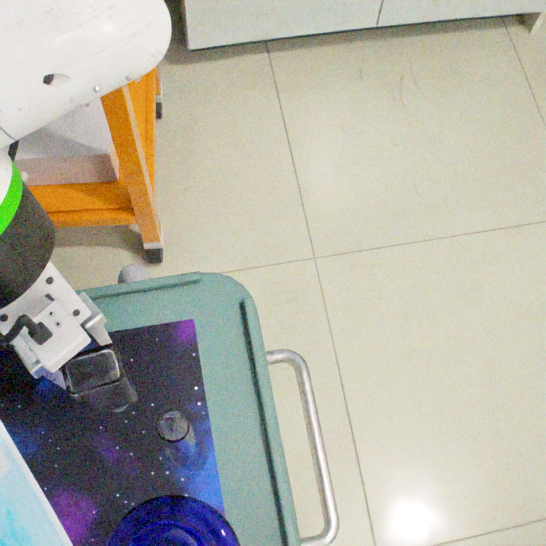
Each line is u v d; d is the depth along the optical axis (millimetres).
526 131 1644
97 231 1540
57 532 662
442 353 1453
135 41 388
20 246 469
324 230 1547
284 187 1582
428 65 1706
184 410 708
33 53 368
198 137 1625
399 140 1629
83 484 680
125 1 376
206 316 744
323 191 1580
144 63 405
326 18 1553
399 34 1738
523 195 1584
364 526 1331
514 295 1499
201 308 747
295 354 796
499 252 1534
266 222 1552
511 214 1566
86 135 1256
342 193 1579
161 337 734
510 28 1754
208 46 1576
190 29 1512
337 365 1444
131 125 1043
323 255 1526
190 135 1626
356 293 1497
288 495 671
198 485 682
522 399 1420
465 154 1619
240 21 1516
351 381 1431
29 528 663
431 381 1432
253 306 737
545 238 1547
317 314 1480
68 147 1247
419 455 1379
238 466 691
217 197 1571
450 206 1571
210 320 743
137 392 713
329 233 1544
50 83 382
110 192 1329
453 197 1579
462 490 1355
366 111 1655
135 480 683
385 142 1626
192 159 1604
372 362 1445
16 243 465
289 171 1596
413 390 1425
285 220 1554
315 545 723
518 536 1323
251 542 665
